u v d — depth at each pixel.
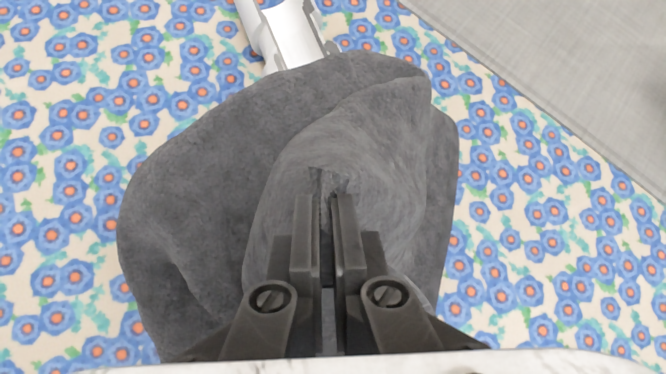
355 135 0.196
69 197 0.241
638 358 0.262
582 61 0.333
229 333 0.079
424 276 0.253
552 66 0.326
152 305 0.215
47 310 0.220
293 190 0.161
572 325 0.263
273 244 0.116
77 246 0.233
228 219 0.223
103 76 0.268
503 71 0.316
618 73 0.335
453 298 0.257
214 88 0.277
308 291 0.095
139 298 0.215
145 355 0.221
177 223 0.208
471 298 0.258
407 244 0.248
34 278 0.224
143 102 0.266
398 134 0.217
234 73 0.283
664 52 0.352
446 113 0.299
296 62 0.280
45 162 0.245
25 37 0.268
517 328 0.257
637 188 0.304
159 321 0.213
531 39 0.331
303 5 0.258
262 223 0.176
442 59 0.314
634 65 0.341
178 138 0.213
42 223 0.234
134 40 0.280
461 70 0.313
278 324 0.081
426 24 0.322
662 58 0.349
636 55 0.345
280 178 0.174
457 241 0.269
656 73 0.342
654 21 0.363
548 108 0.312
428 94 0.233
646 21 0.361
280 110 0.215
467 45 0.319
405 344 0.076
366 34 0.310
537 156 0.299
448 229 0.266
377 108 0.216
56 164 0.245
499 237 0.274
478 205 0.279
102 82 0.267
